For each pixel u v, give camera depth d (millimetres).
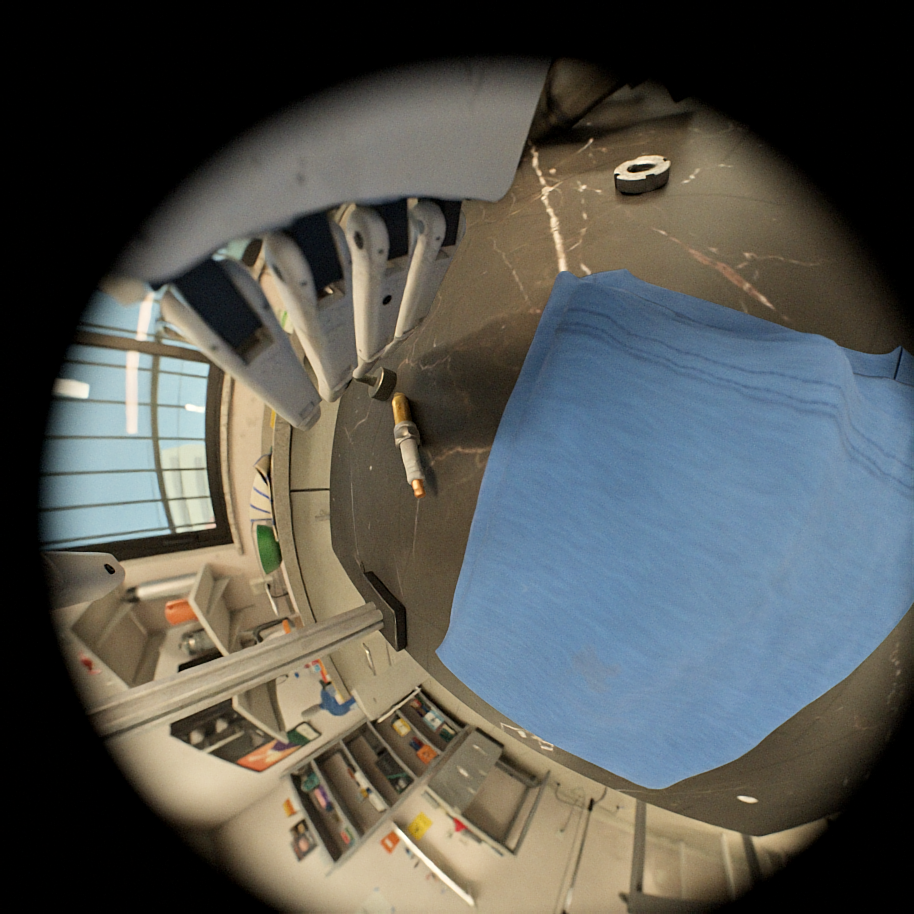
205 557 304
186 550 254
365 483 152
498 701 73
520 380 64
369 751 1036
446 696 1638
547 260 53
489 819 664
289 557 258
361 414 155
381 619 141
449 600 106
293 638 82
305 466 266
